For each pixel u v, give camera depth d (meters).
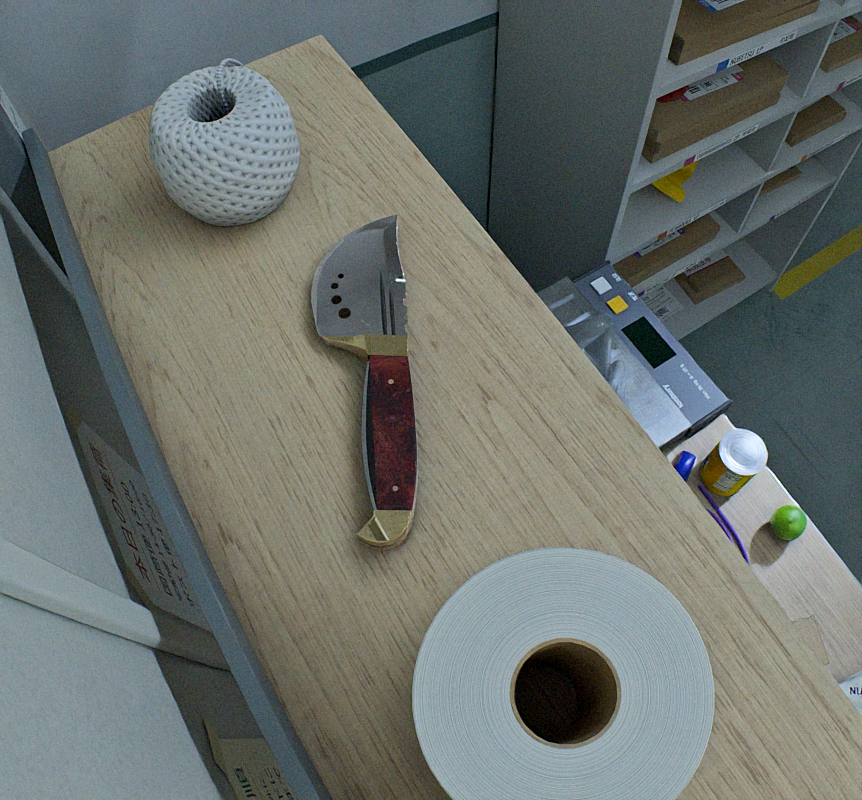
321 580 0.394
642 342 1.228
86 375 0.602
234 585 0.393
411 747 0.348
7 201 0.606
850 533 1.954
